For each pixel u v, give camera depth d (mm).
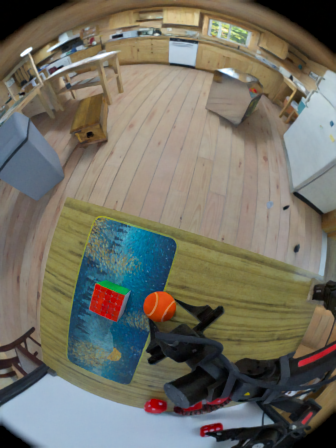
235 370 125
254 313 338
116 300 286
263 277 354
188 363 198
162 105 1305
